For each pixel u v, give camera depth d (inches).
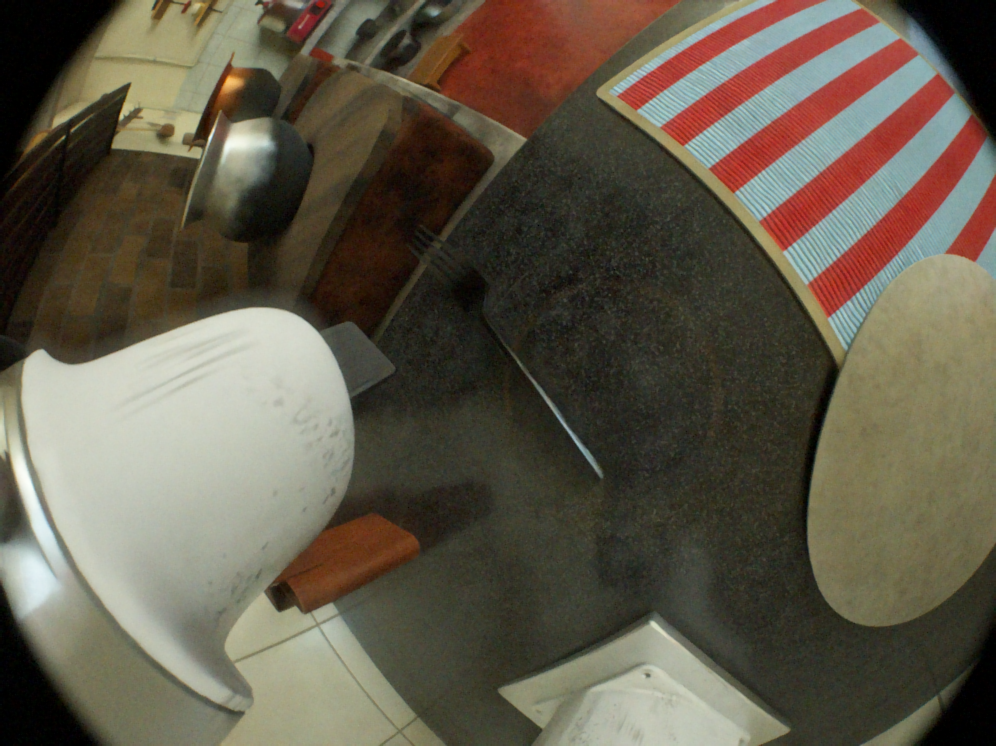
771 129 3.89
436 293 8.77
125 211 16.17
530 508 7.68
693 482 5.69
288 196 15.50
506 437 7.90
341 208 14.57
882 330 3.19
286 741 7.23
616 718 4.84
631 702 5.22
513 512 7.94
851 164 3.06
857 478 3.57
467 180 18.04
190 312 19.24
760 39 3.21
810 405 4.40
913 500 2.71
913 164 1.99
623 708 5.10
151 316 15.92
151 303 16.31
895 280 2.89
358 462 11.43
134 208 17.36
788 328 4.56
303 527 1.99
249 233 15.37
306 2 26.37
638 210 5.85
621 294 6.24
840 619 3.56
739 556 5.14
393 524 10.52
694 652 5.25
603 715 5.07
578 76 36.93
